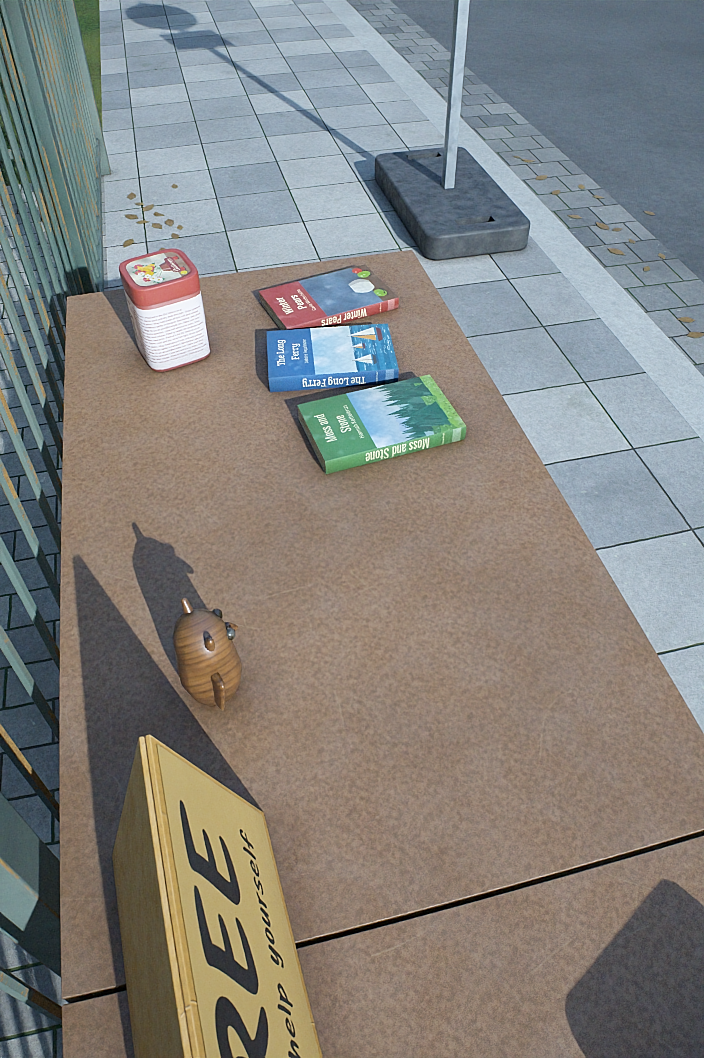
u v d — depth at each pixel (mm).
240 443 959
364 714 704
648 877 602
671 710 702
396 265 1253
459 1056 521
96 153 3019
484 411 997
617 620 772
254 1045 436
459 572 816
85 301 1191
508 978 554
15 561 1796
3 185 1197
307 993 549
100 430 979
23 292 1220
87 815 641
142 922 487
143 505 888
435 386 998
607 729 691
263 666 740
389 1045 526
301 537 852
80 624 775
